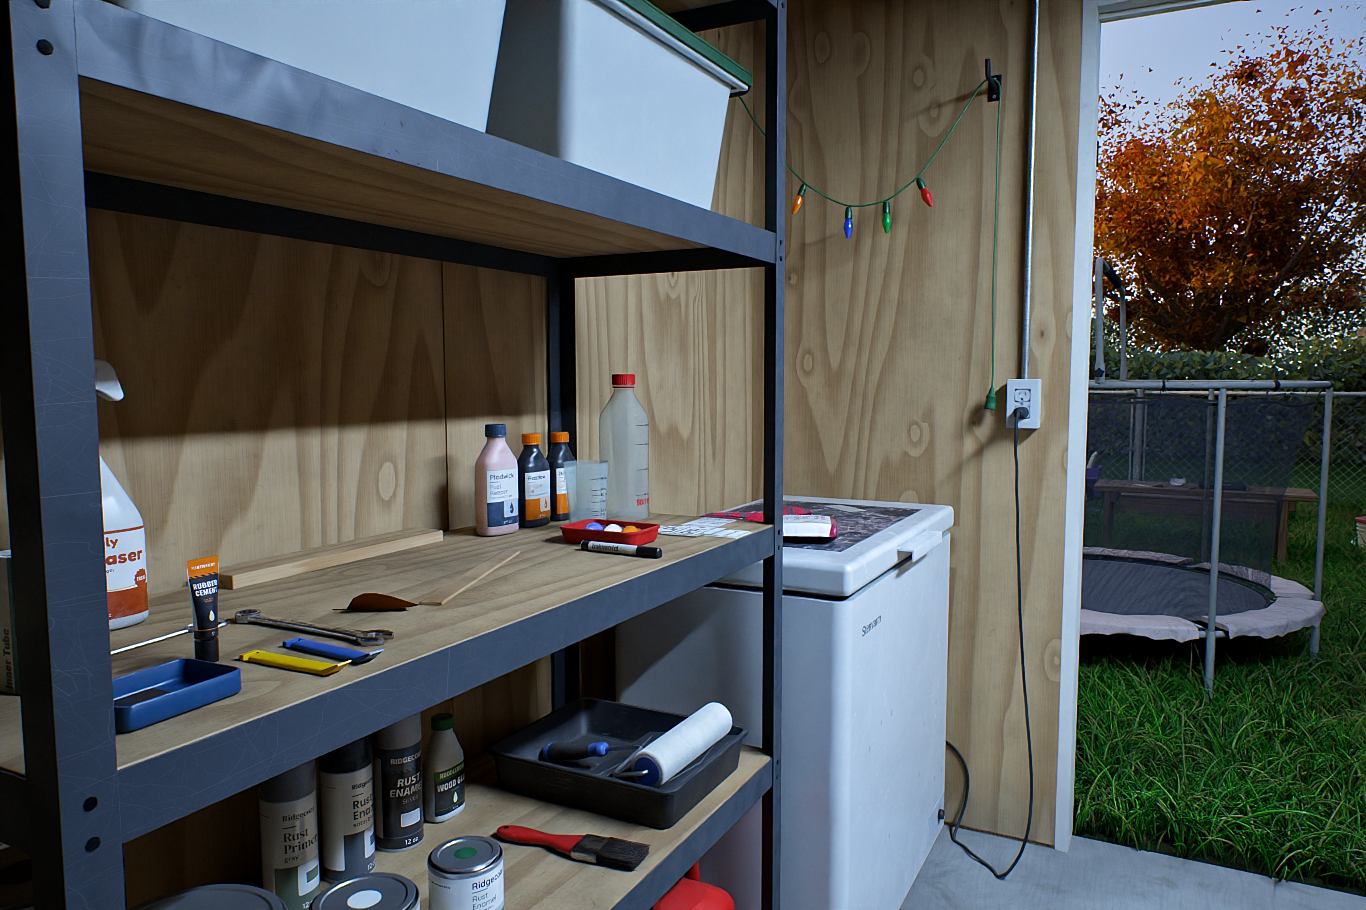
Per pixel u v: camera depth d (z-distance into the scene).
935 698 2.199
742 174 2.475
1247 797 2.521
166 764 0.625
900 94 2.333
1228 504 3.347
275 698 0.727
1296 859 2.201
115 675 0.783
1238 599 3.749
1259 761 2.700
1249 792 2.407
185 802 0.638
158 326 1.081
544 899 1.162
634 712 1.650
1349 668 3.483
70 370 0.559
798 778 1.643
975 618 2.348
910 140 2.331
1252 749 2.844
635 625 1.776
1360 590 4.307
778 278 1.526
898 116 2.340
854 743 1.640
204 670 0.756
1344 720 3.070
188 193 1.096
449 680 0.868
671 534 1.457
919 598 2.021
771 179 1.545
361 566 1.227
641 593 1.176
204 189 1.095
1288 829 2.253
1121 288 4.310
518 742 1.531
